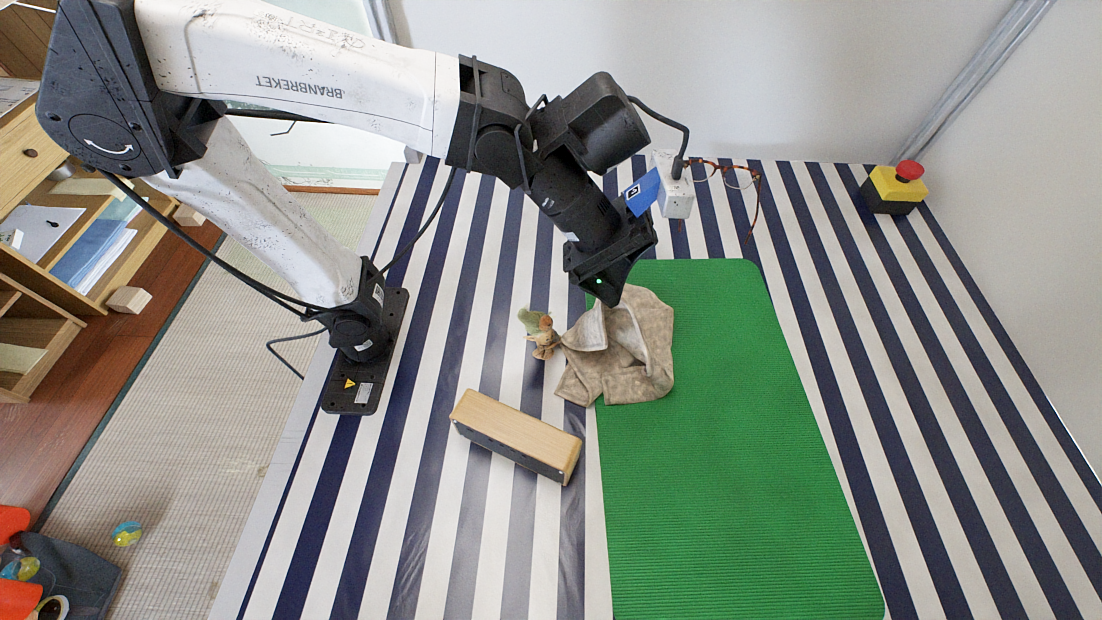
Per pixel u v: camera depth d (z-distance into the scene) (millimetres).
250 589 453
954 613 452
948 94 732
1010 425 567
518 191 803
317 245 427
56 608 1133
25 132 1427
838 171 851
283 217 389
